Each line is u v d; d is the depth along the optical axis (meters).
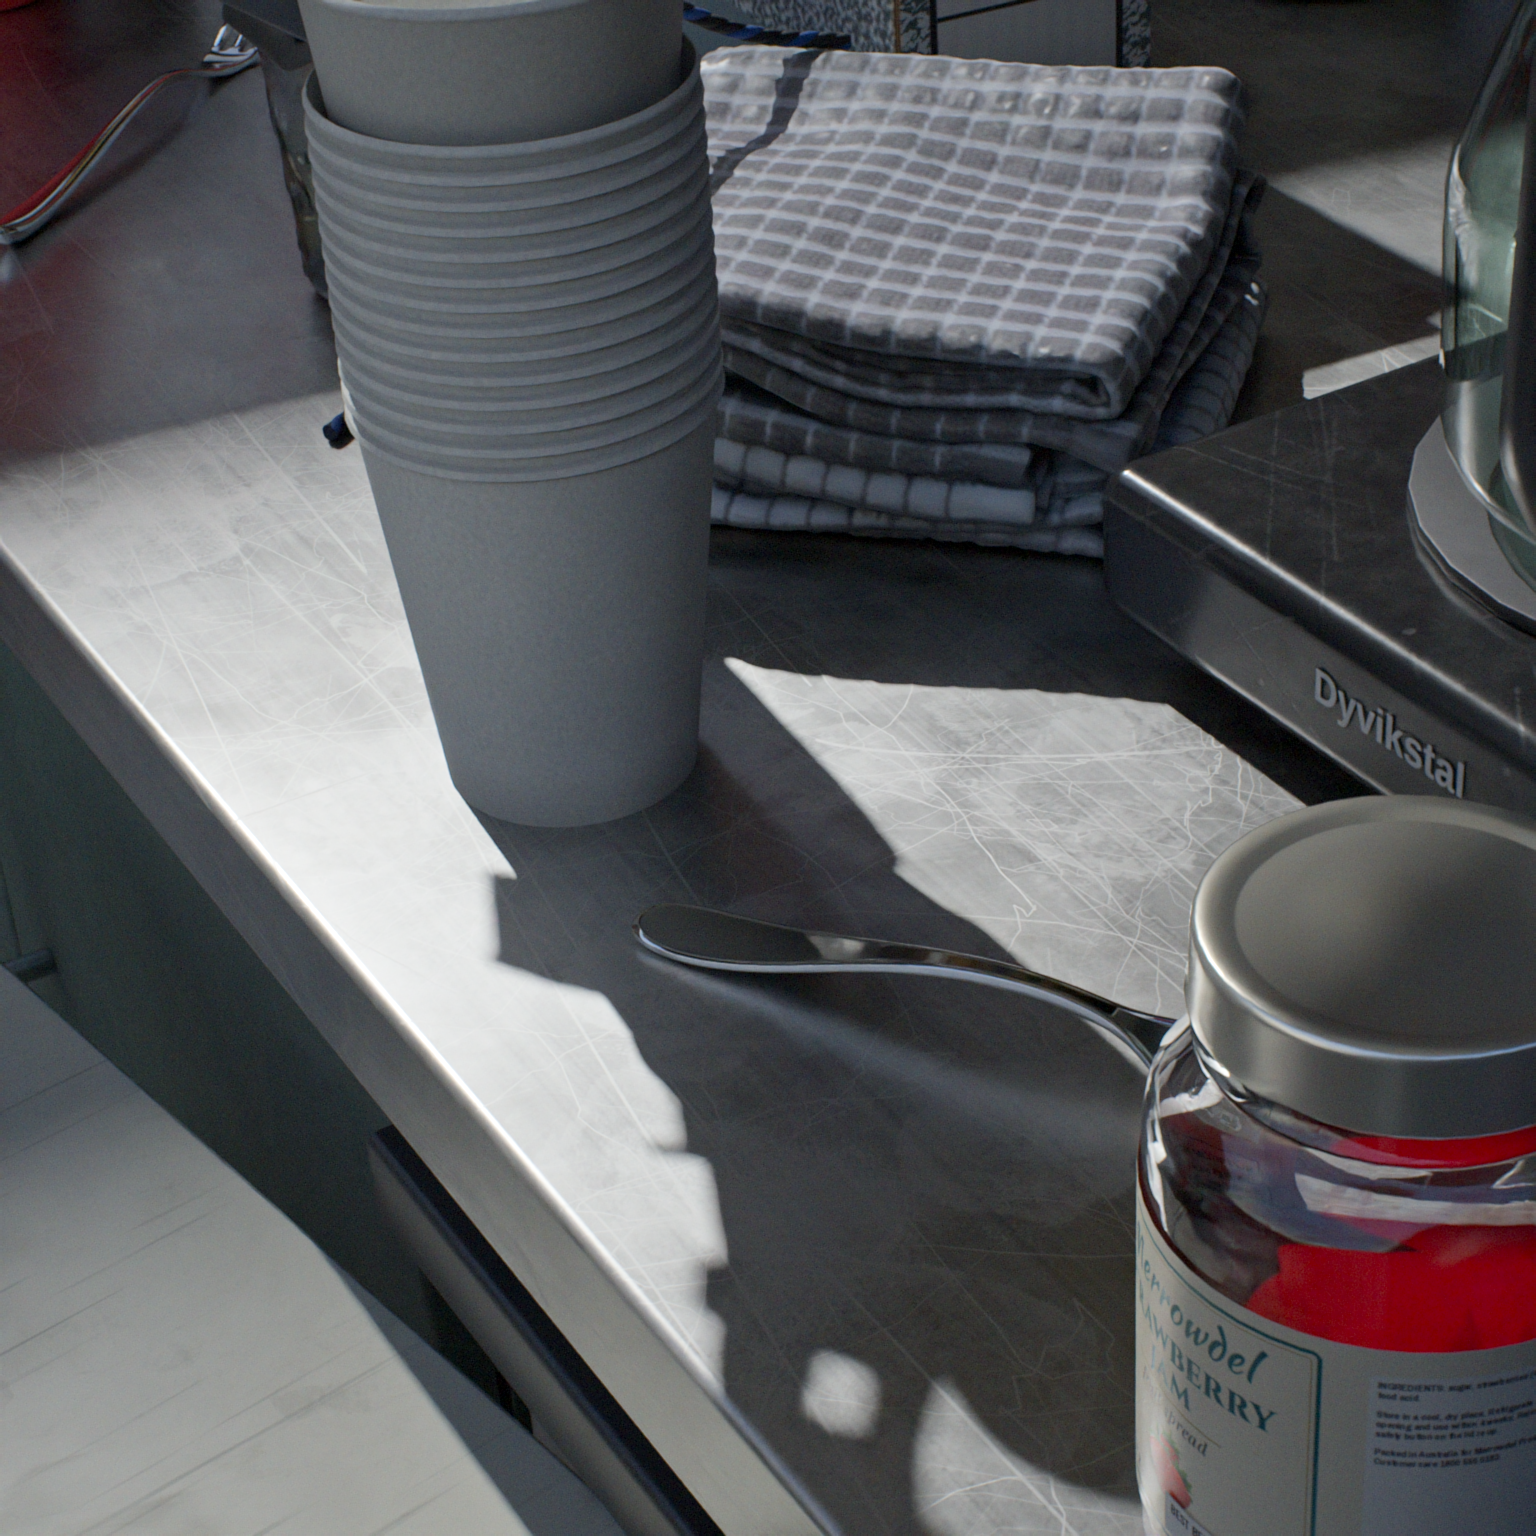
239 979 0.926
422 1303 0.866
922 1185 0.611
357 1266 0.913
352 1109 0.865
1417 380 0.764
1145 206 0.829
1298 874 0.481
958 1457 0.552
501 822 0.721
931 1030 0.650
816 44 0.886
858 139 0.853
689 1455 0.589
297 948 0.710
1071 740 0.734
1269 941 0.468
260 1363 0.743
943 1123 0.626
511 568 0.675
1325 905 0.475
